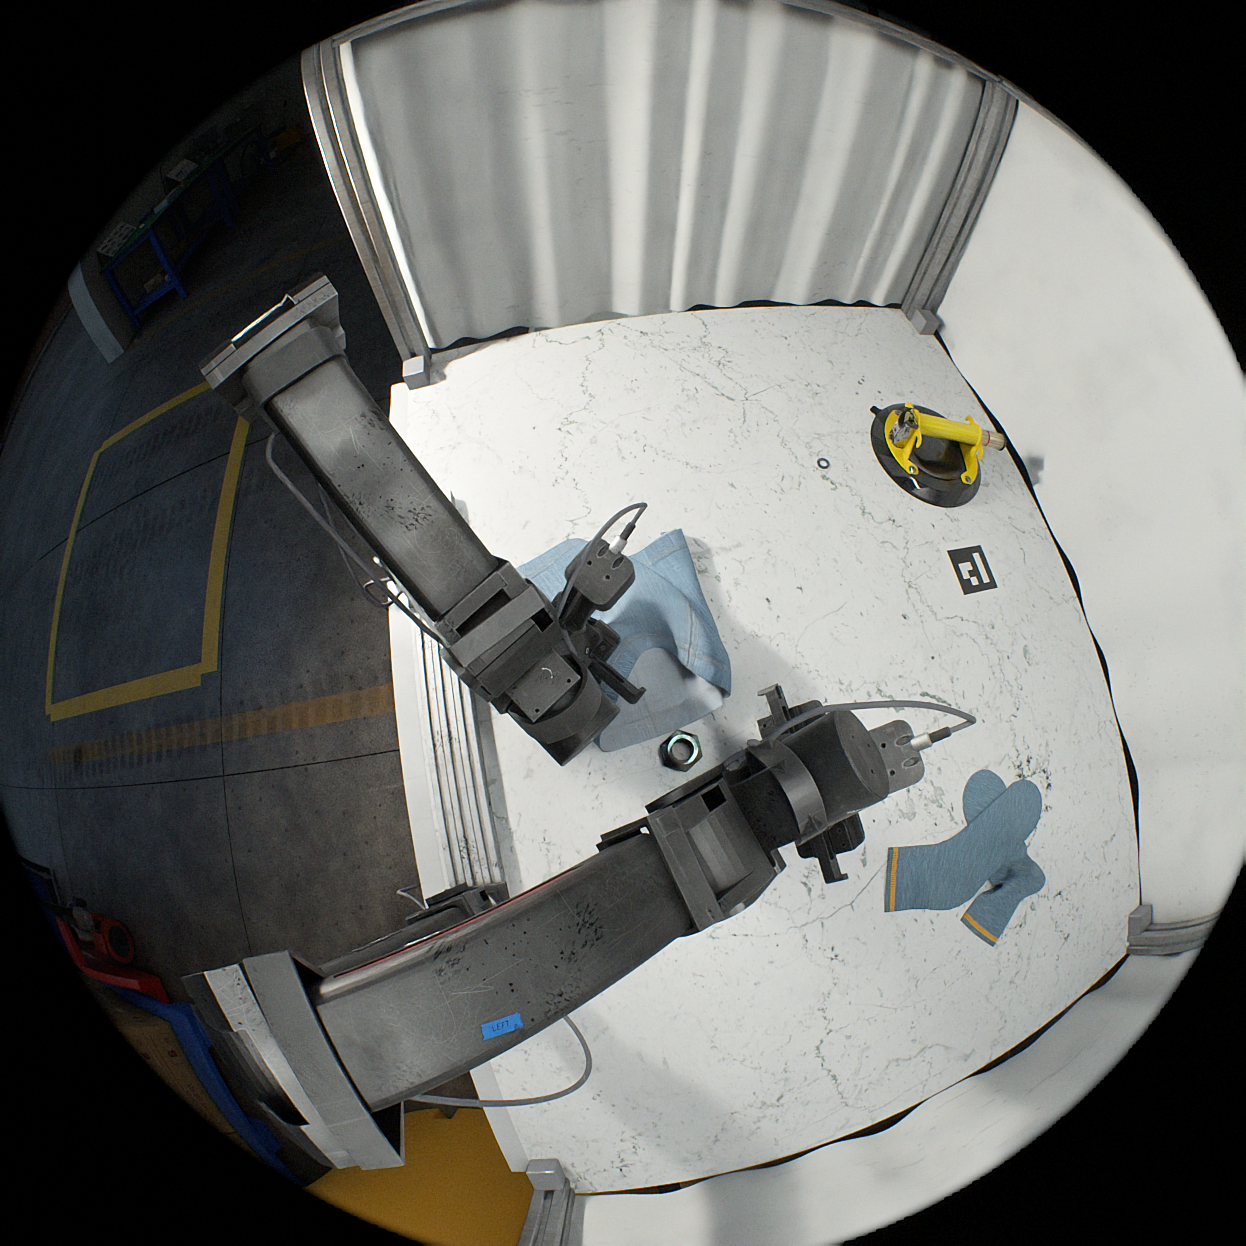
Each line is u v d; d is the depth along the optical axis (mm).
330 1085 102
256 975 113
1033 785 557
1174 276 247
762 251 739
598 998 485
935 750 580
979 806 552
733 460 715
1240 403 219
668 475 704
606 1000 484
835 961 496
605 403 748
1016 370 675
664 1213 325
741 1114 427
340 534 1558
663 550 642
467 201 558
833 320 835
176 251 2122
